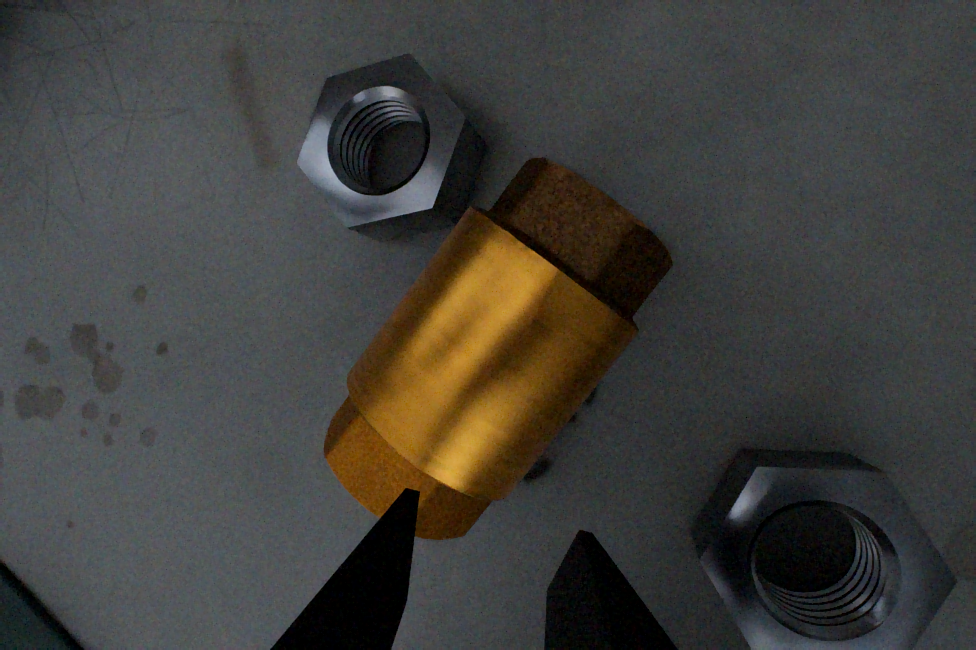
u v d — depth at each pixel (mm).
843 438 102
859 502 86
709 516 99
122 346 142
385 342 91
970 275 98
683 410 109
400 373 86
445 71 124
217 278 136
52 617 144
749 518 89
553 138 117
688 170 110
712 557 90
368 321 126
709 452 107
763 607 88
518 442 87
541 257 81
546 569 114
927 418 98
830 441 102
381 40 128
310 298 129
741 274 107
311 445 128
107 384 143
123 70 146
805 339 104
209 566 133
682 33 112
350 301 127
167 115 142
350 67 130
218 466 134
